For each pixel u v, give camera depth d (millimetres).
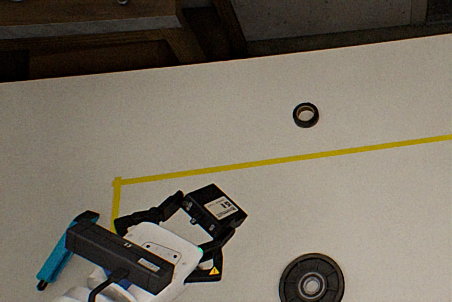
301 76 1363
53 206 1219
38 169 1257
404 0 2279
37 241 1186
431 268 1146
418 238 1175
